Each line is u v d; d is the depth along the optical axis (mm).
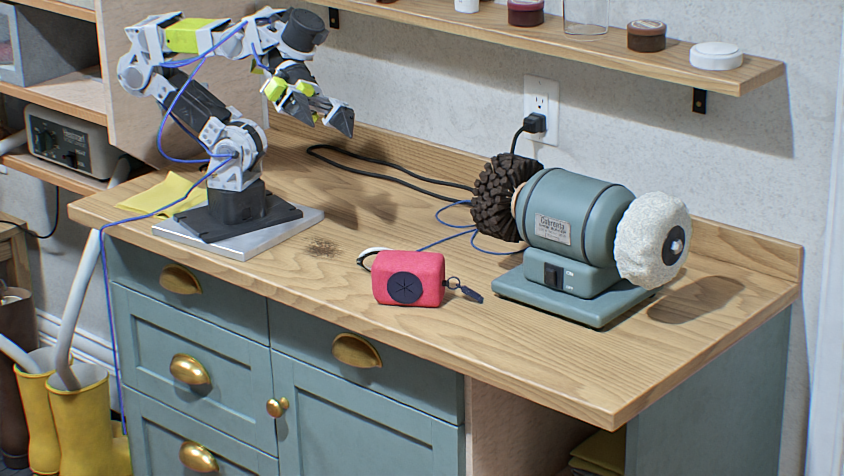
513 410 2374
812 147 2250
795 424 2430
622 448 2469
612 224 2177
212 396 2699
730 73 2183
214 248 2473
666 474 2177
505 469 2398
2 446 3490
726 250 2392
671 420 2148
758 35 2250
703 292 2307
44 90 2919
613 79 2450
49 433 3377
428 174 2770
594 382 2066
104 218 2624
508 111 2618
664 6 2342
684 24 2328
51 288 3785
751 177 2337
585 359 2126
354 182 2744
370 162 2832
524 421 2406
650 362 2113
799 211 2300
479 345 2171
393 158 2816
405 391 2340
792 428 2436
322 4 2641
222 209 2513
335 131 2895
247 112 3007
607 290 2253
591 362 2117
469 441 2311
